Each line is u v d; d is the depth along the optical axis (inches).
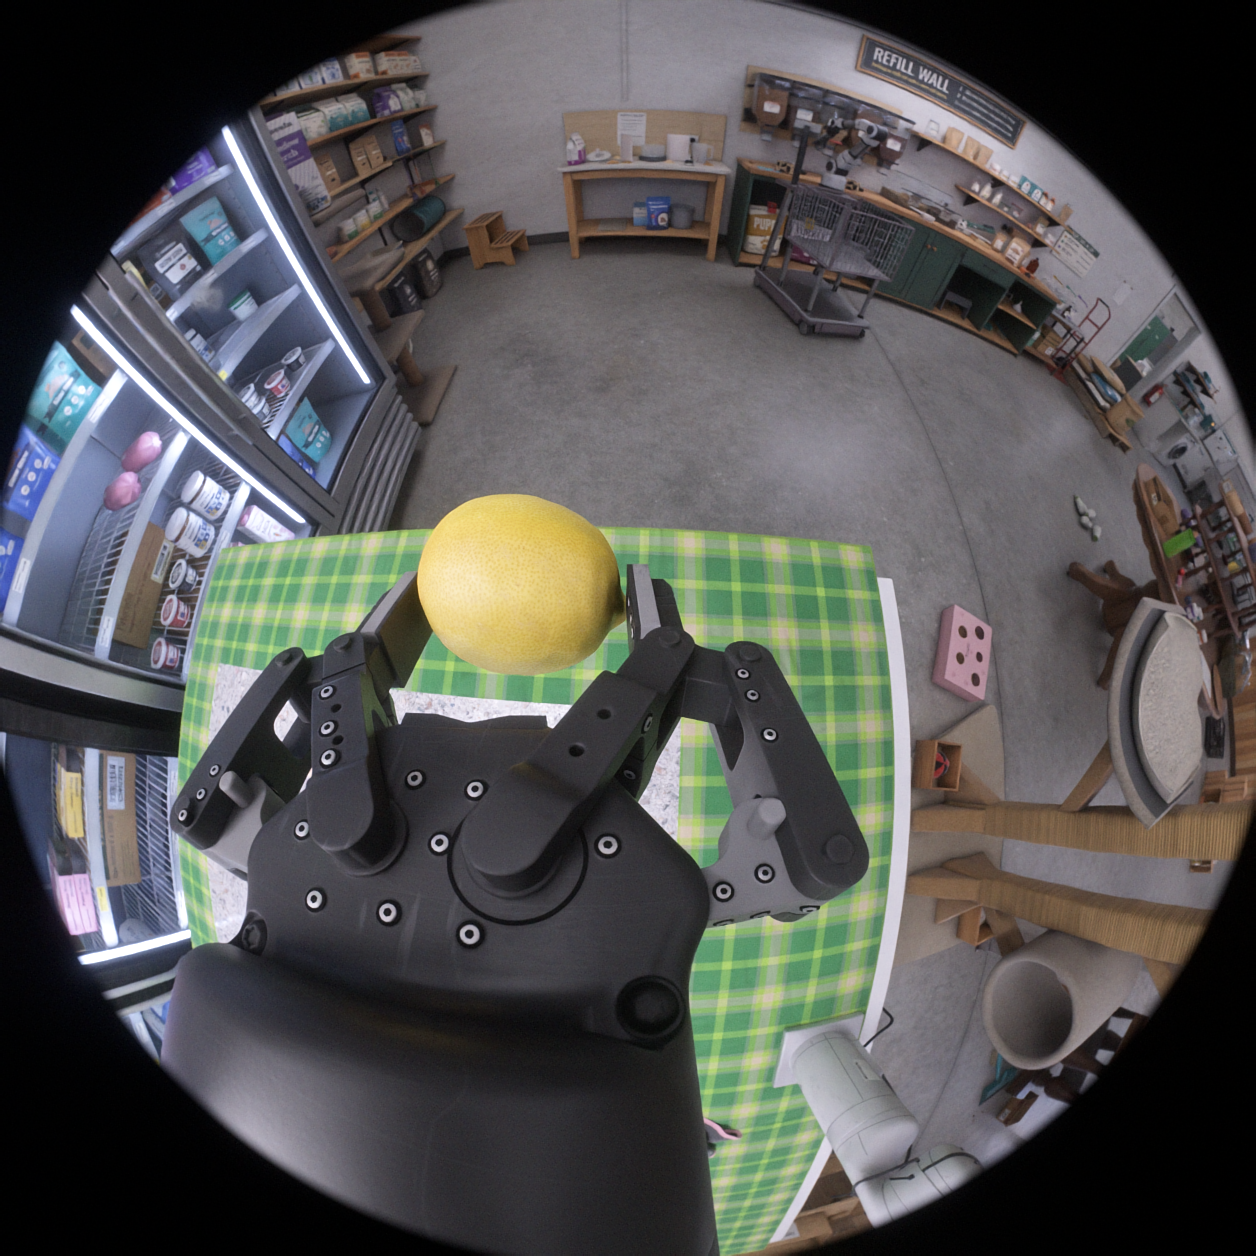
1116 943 9.78
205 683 17.71
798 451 62.85
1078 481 67.00
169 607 21.08
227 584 19.93
